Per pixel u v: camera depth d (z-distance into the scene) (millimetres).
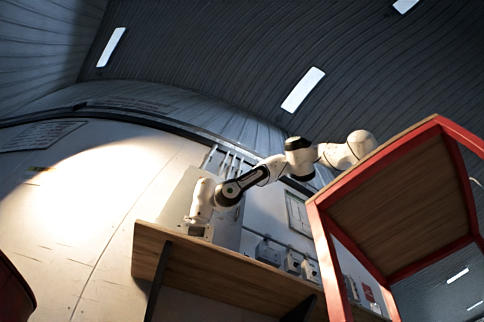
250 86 2771
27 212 571
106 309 692
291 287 888
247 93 2923
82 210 775
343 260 1857
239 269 791
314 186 2510
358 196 414
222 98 2991
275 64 2320
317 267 1453
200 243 680
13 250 494
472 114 1858
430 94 2071
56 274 614
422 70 1502
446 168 307
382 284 646
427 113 2601
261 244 1247
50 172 700
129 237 869
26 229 558
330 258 336
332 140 3808
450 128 188
